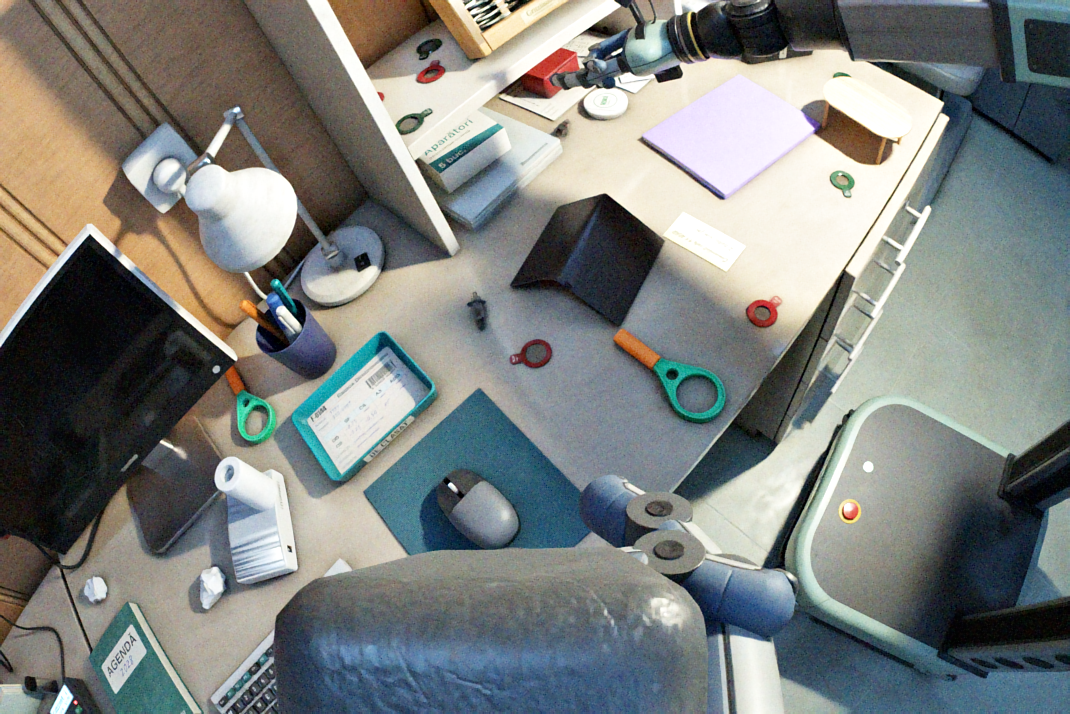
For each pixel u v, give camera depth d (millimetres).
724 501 1289
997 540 835
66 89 476
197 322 659
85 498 648
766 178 752
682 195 772
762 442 1325
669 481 611
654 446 632
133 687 613
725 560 116
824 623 1008
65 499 624
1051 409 1107
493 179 835
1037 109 1298
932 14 343
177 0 514
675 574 112
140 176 586
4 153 454
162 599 690
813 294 660
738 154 769
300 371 758
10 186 483
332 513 690
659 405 651
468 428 693
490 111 911
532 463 655
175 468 768
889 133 664
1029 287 1265
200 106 630
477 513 604
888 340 1340
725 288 694
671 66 580
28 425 537
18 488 559
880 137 738
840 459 1014
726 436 1356
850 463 1003
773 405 1120
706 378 651
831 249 680
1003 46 309
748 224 726
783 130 771
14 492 556
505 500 616
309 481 717
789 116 781
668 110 853
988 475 896
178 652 648
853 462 1002
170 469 770
